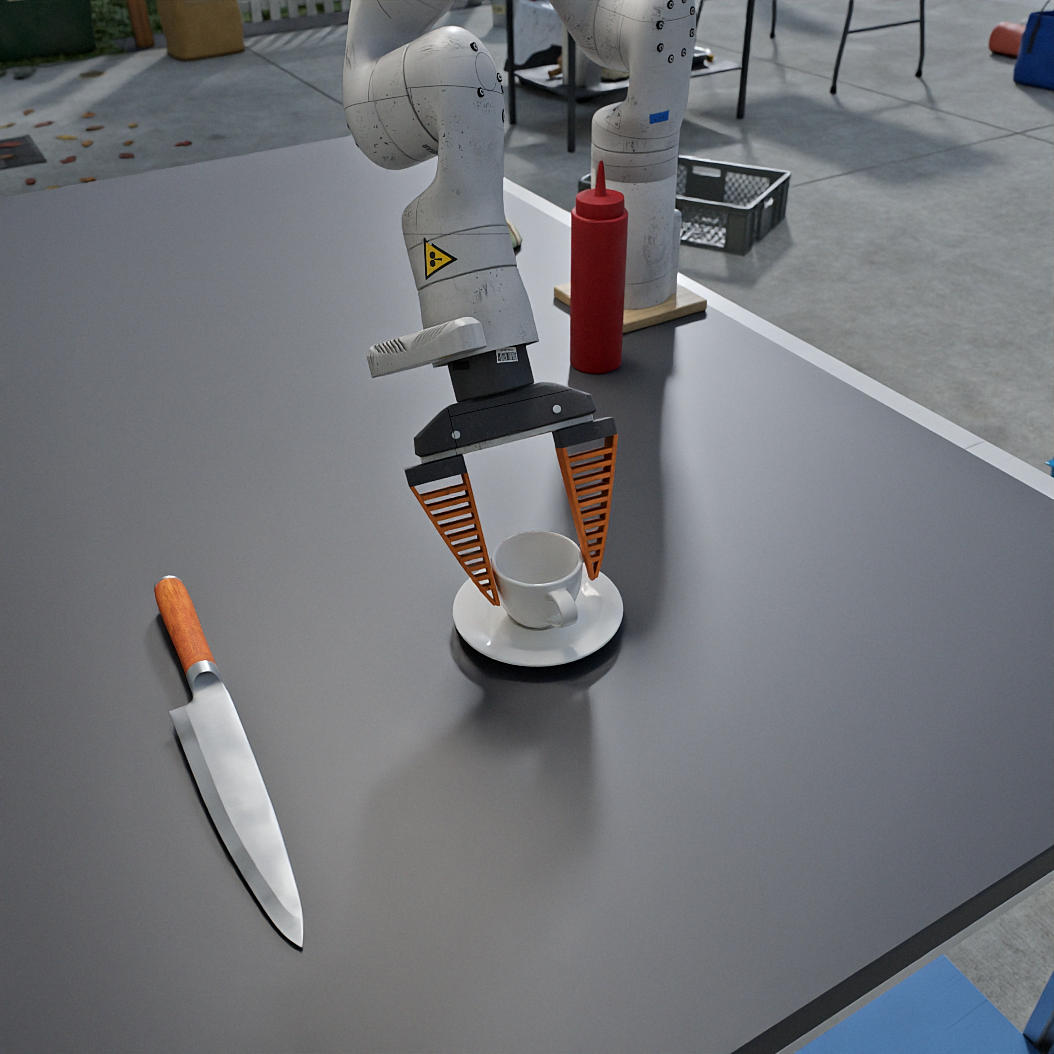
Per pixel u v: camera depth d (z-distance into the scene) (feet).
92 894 1.946
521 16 15.979
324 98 16.328
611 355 3.511
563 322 3.873
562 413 2.318
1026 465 3.051
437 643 2.479
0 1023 1.749
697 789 2.111
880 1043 3.434
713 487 2.979
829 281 10.260
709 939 1.844
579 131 14.570
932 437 3.168
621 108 3.436
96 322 3.966
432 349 2.115
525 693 2.339
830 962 1.803
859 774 2.133
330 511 2.927
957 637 2.454
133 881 1.967
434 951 1.837
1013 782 2.107
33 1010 1.767
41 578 2.713
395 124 2.202
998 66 16.982
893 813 2.053
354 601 2.610
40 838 2.051
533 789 2.121
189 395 3.487
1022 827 2.019
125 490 3.036
